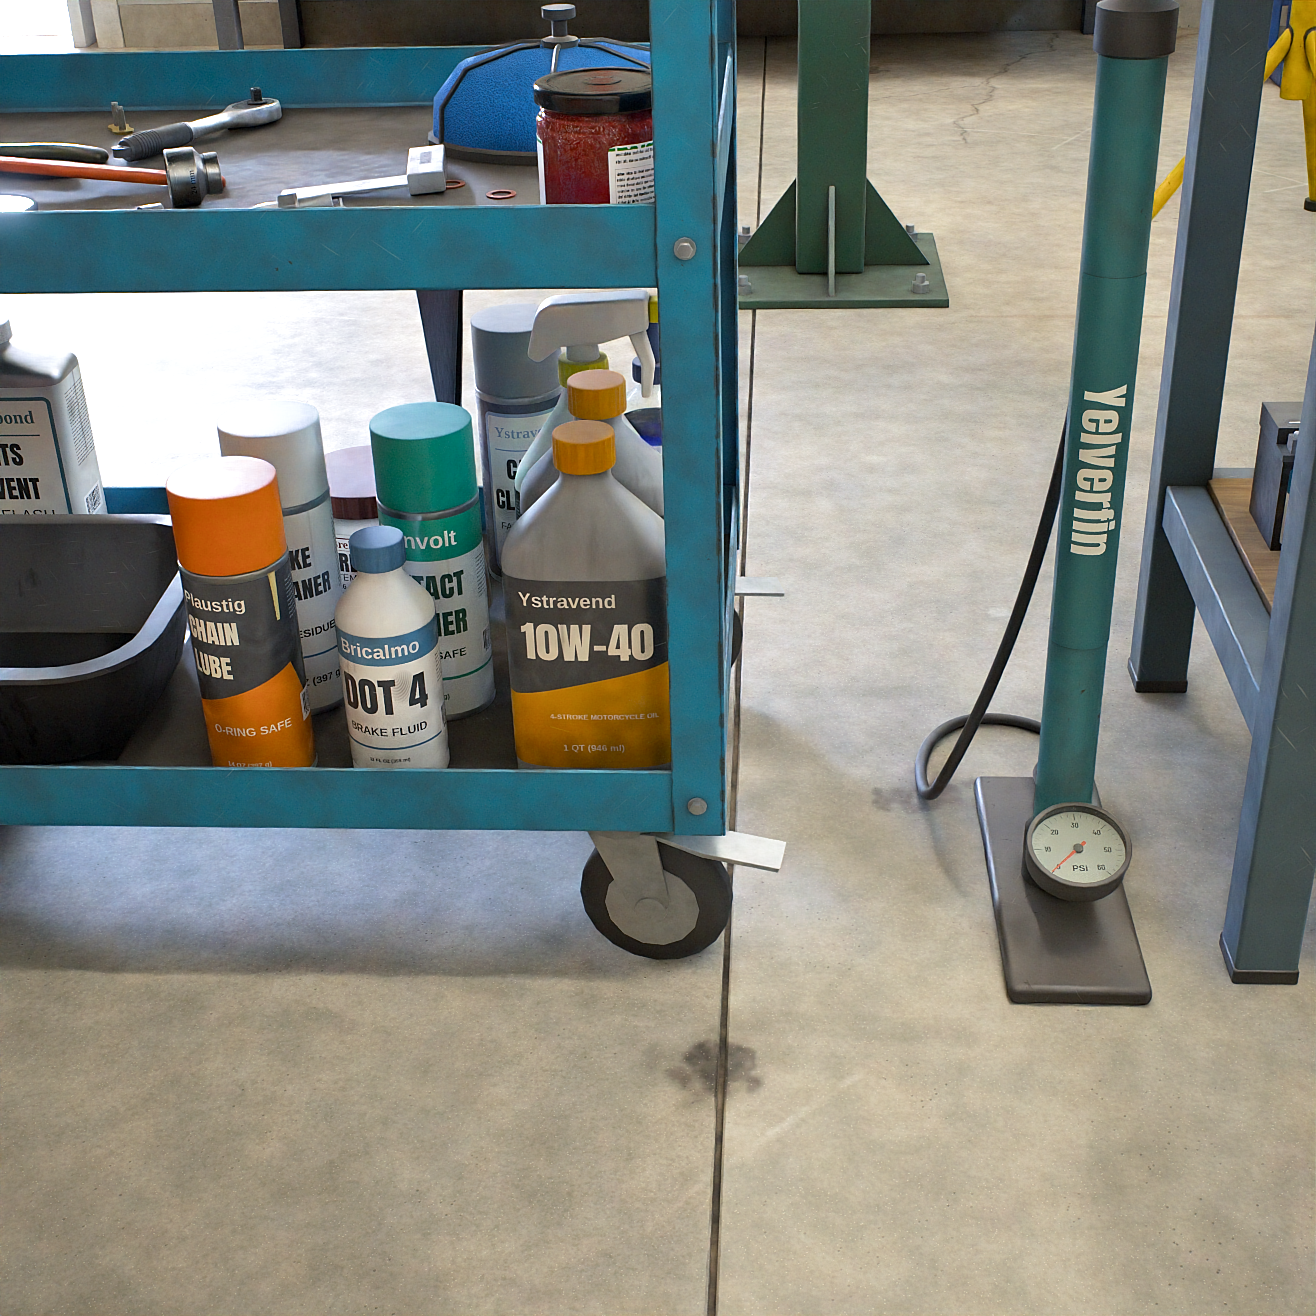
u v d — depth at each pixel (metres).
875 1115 1.081
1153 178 1.019
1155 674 1.489
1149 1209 1.011
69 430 1.385
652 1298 0.967
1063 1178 1.033
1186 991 1.171
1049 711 1.190
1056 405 2.053
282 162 1.199
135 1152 1.072
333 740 1.223
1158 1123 1.069
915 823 1.344
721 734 1.084
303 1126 1.087
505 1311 0.963
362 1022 1.168
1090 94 3.397
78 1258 1.003
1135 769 1.399
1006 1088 1.098
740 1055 1.130
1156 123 1.002
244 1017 1.175
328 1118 1.092
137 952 1.237
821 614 1.634
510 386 1.334
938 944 1.220
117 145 1.202
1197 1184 1.027
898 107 3.349
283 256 0.959
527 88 1.161
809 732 1.459
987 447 1.954
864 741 1.445
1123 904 1.229
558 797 1.115
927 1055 1.126
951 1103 1.088
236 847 1.342
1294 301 2.341
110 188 1.153
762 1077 1.113
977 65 3.649
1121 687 1.507
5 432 1.377
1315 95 2.511
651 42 0.894
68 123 1.316
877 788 1.386
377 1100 1.105
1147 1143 1.055
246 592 1.102
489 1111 1.094
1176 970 1.190
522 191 1.118
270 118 1.285
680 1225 1.011
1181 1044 1.128
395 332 2.336
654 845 1.154
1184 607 1.458
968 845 1.318
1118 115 0.997
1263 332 2.243
